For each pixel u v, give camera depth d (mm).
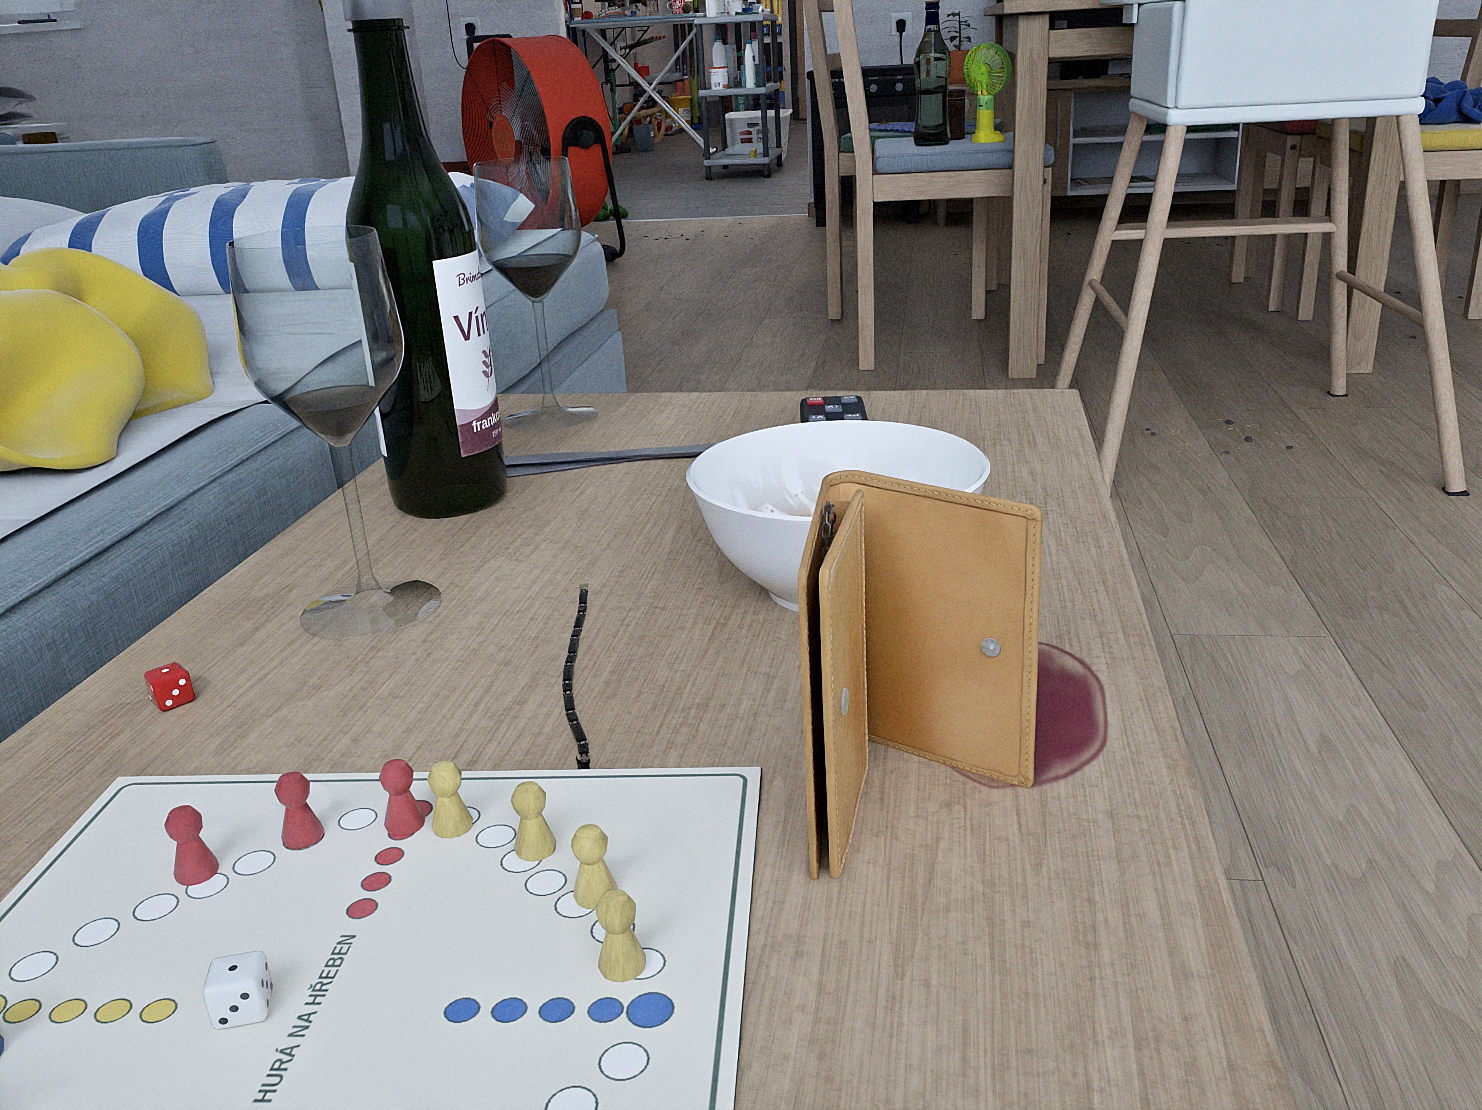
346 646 607
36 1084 350
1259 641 1521
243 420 1026
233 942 402
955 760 479
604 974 376
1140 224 2341
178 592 871
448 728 528
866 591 474
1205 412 2390
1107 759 479
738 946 388
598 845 402
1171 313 3180
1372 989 978
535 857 433
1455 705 1360
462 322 727
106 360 963
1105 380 2635
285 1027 366
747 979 378
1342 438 2205
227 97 5321
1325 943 1028
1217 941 383
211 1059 356
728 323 3352
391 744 518
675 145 8939
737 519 570
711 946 388
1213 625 1567
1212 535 1833
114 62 5332
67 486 868
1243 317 3097
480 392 748
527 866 431
